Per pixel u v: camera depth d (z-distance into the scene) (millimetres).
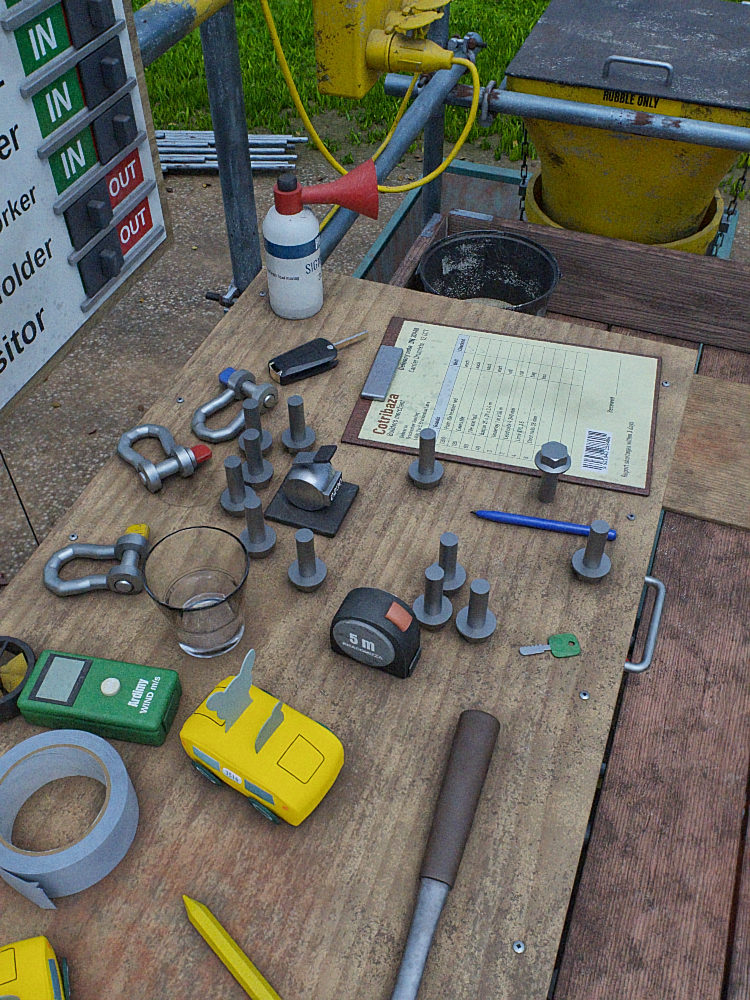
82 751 720
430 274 2256
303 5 10442
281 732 718
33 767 727
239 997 643
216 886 694
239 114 1341
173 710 781
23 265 865
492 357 1100
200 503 953
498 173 5766
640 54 2226
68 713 757
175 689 785
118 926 675
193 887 694
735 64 2184
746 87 2102
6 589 881
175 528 931
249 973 643
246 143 1380
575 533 917
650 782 1598
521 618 854
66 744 723
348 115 8660
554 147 2295
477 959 658
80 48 857
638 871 1497
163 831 723
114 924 676
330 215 1664
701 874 1493
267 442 990
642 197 2321
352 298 1189
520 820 726
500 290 2362
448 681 810
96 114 899
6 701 768
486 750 742
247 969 645
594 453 990
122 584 859
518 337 1126
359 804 736
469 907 682
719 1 2444
